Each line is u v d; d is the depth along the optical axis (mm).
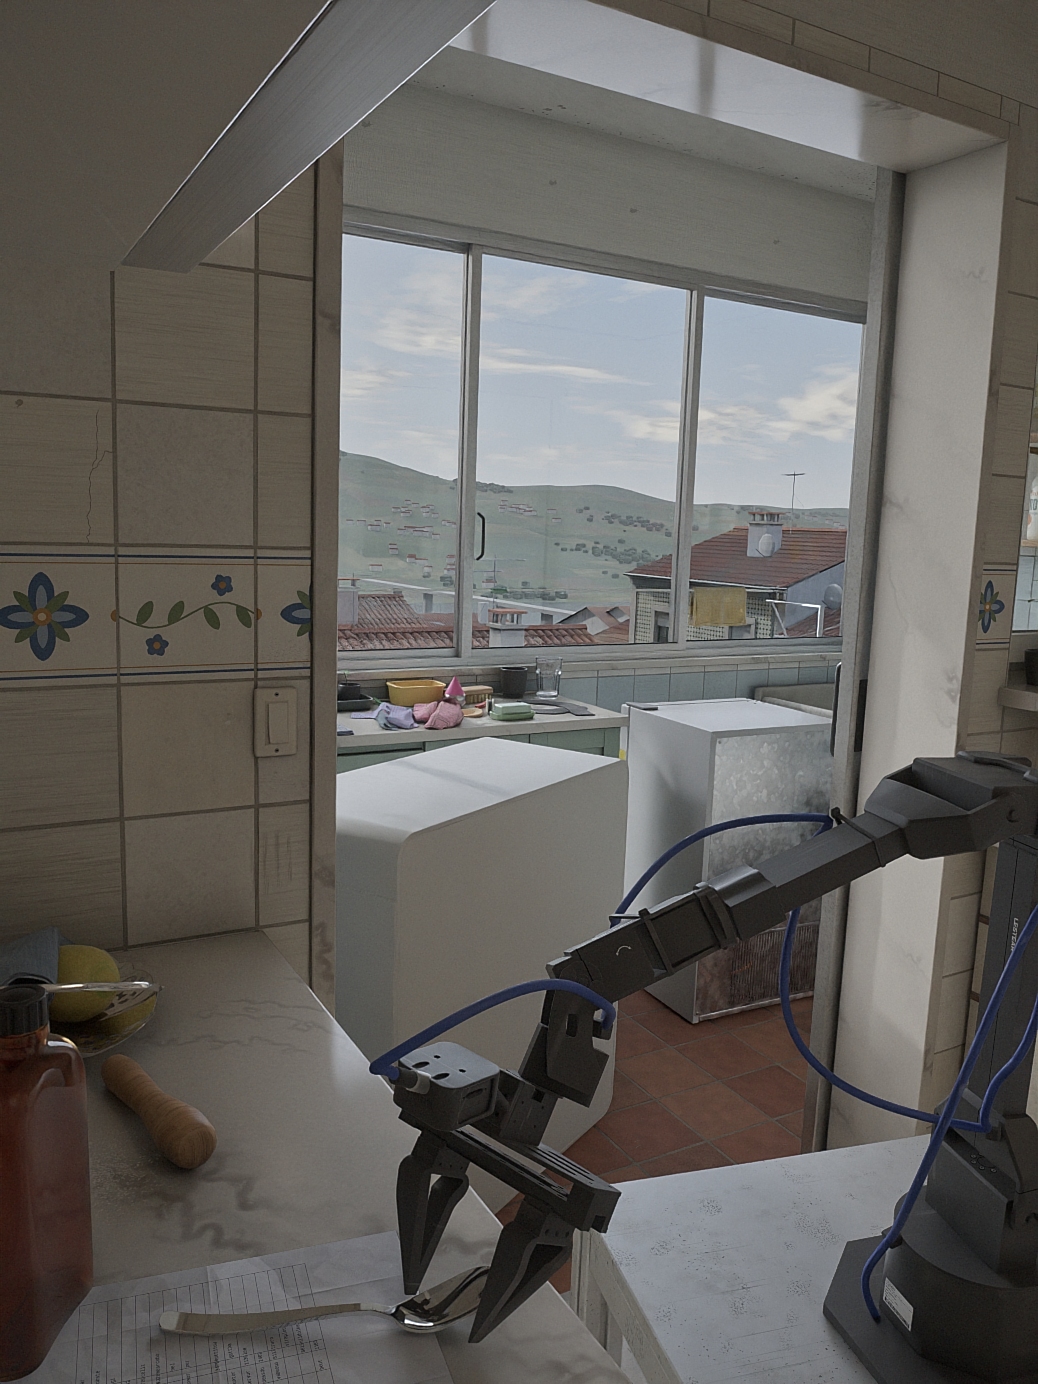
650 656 3637
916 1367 752
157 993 999
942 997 1916
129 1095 842
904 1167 1014
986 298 1726
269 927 1263
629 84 1525
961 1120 752
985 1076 776
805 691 3895
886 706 1950
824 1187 979
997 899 768
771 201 3578
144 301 1094
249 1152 807
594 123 3158
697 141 3273
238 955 1174
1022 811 688
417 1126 678
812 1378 751
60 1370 588
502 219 3108
